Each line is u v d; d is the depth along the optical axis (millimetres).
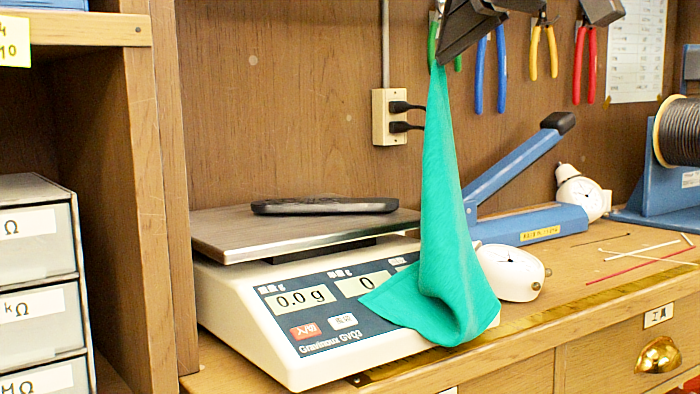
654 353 852
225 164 833
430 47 979
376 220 712
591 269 898
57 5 446
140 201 483
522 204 1187
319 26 886
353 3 913
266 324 558
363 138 956
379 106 941
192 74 791
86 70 556
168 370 515
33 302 469
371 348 569
